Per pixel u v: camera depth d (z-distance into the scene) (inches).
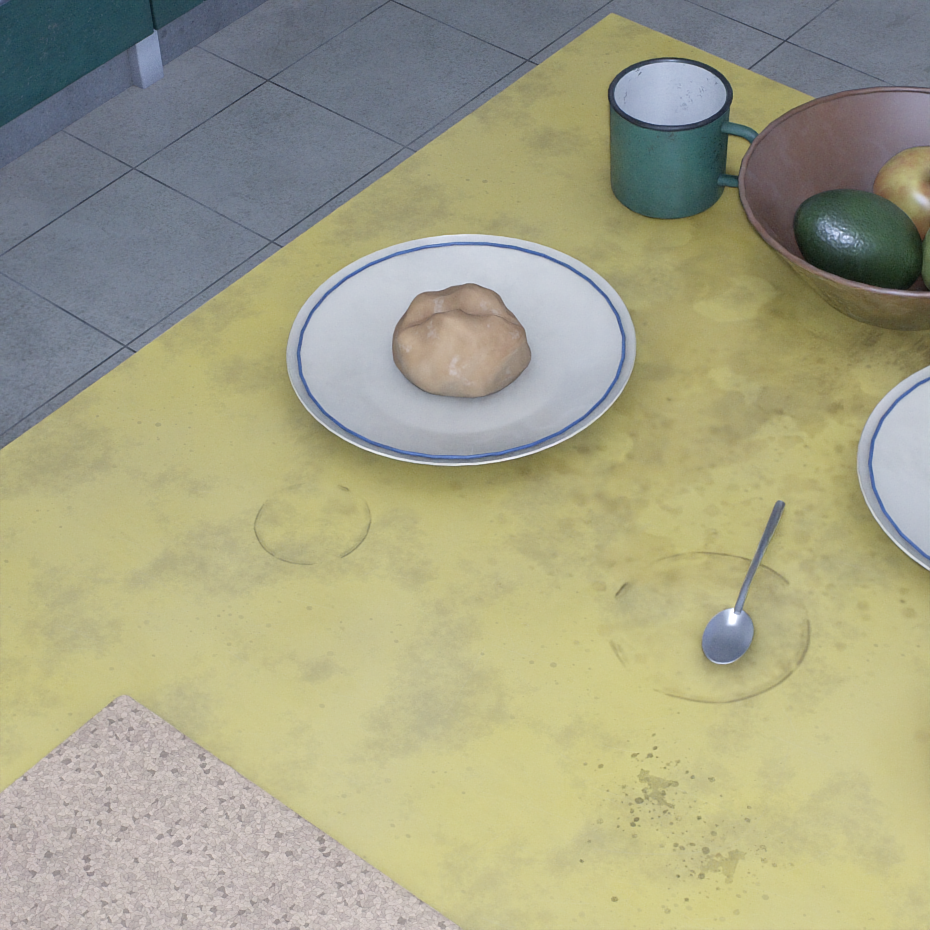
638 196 62.46
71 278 108.43
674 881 46.87
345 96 118.53
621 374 57.17
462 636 52.00
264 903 46.65
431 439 56.27
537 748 49.55
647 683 50.77
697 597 52.60
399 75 119.73
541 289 60.22
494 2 124.51
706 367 58.35
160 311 106.38
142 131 116.96
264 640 52.15
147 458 56.72
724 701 50.31
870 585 52.66
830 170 61.86
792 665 50.99
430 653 51.67
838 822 47.79
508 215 63.30
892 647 51.26
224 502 55.47
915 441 55.48
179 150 115.63
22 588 53.63
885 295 55.73
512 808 48.39
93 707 50.88
